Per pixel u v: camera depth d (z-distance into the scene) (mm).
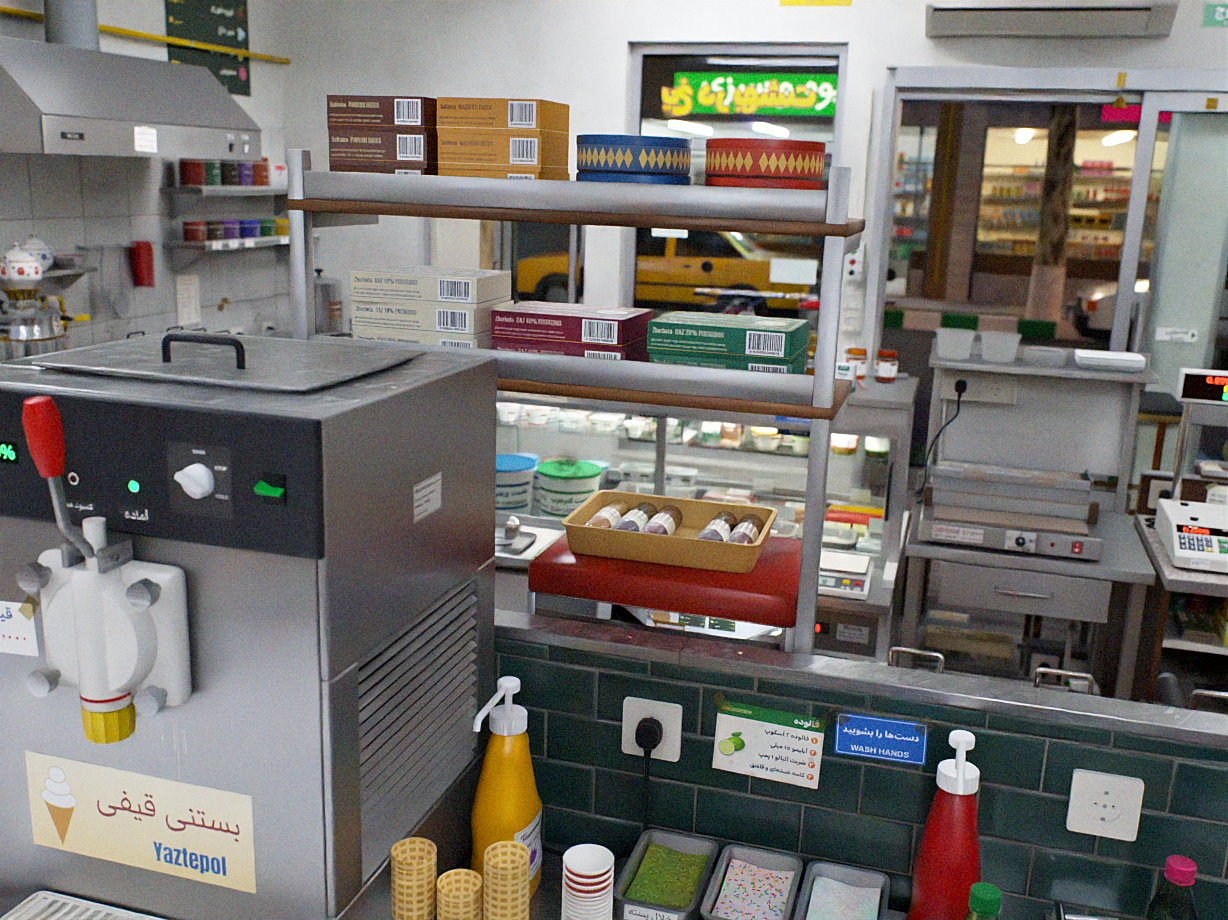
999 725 1518
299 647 1212
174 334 1357
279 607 1208
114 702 1235
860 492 4056
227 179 4993
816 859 1635
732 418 3448
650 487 4056
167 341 1361
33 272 3775
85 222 4409
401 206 1664
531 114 1651
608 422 3993
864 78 4805
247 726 1254
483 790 1530
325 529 1173
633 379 1625
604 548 1799
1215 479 3430
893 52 4752
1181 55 4465
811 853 1635
